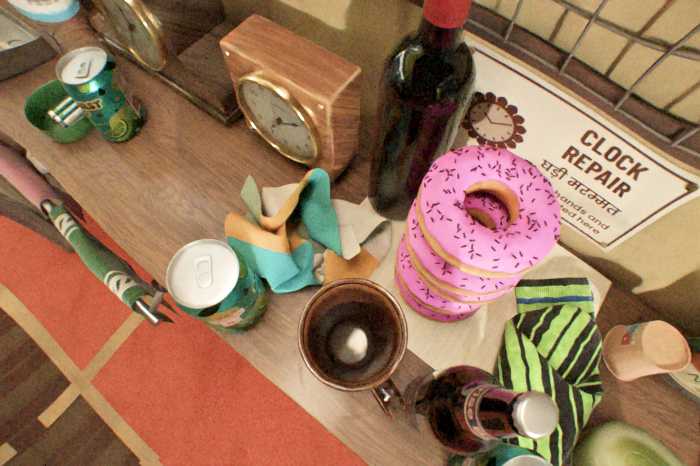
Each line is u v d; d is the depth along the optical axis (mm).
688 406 383
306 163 441
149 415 1122
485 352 402
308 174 408
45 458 1066
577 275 437
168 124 506
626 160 311
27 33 570
